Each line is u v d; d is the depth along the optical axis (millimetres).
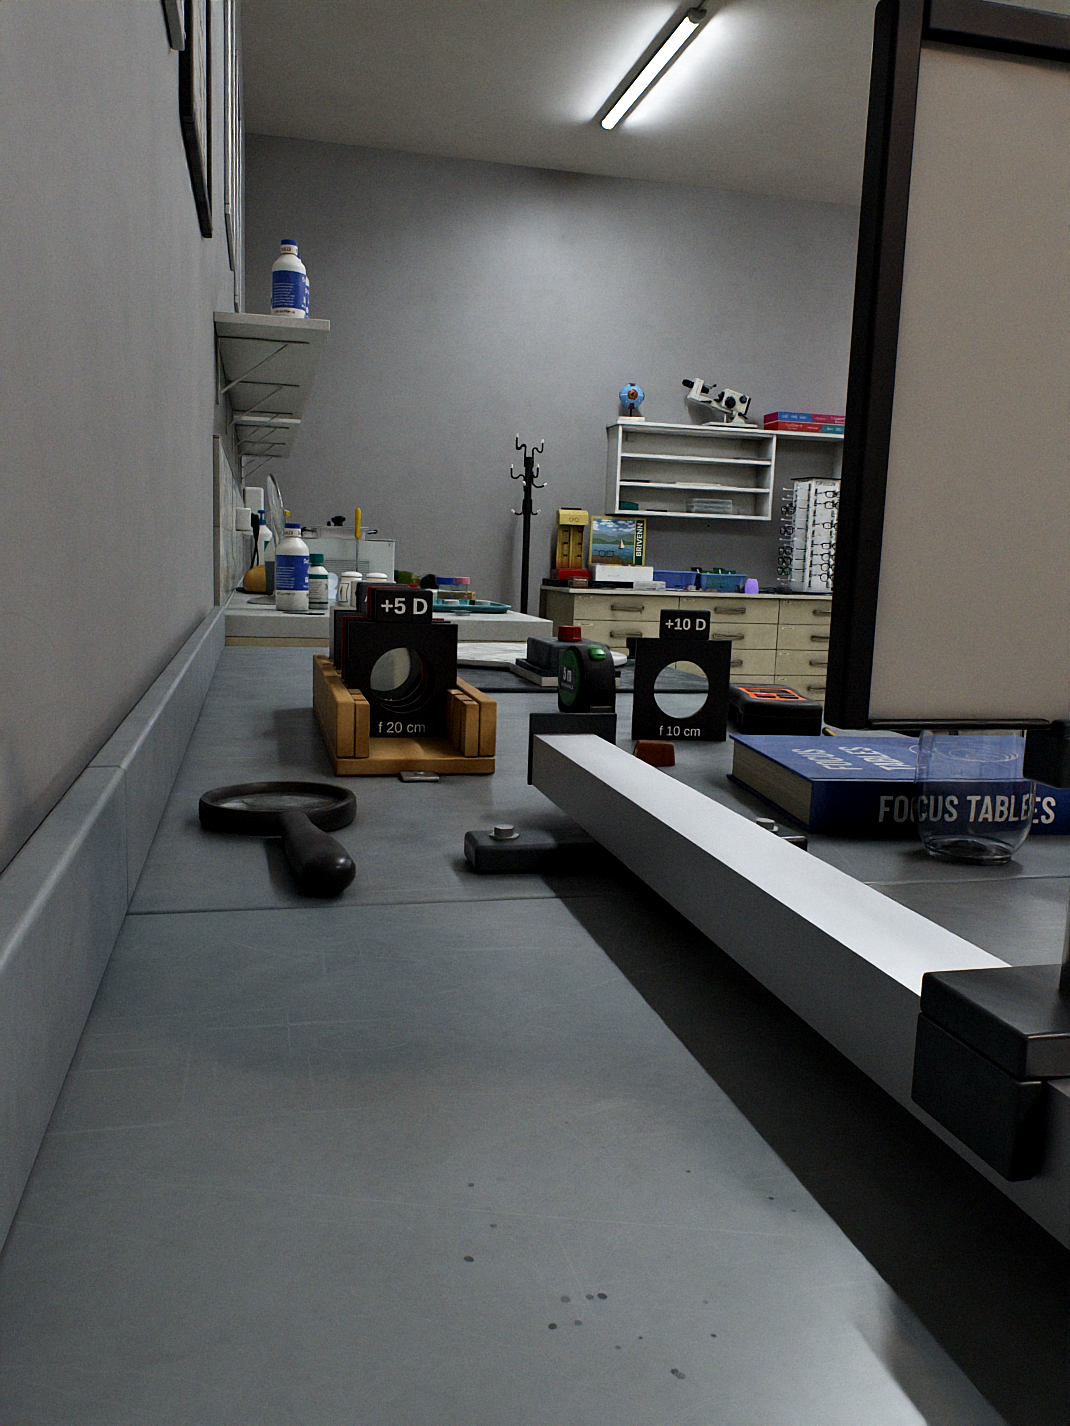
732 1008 366
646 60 4728
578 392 6300
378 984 375
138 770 476
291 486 6008
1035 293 216
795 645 6184
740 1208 252
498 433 6228
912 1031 270
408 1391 194
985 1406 195
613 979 387
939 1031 248
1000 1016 230
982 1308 221
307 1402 190
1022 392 218
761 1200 256
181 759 736
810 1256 235
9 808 356
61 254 448
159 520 885
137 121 724
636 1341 208
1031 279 215
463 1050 328
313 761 768
